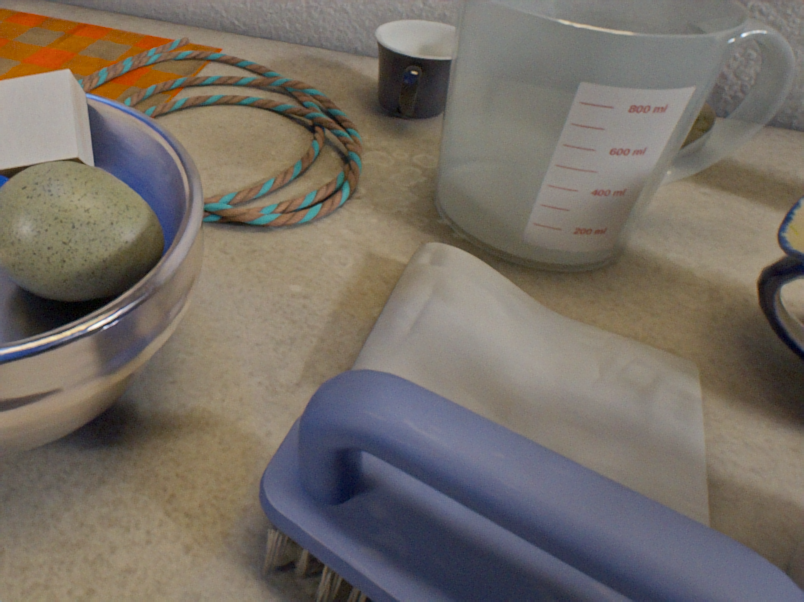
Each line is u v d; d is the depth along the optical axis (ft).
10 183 0.924
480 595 0.639
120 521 0.822
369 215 1.321
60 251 0.855
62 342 0.673
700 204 1.331
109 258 0.859
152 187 1.038
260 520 0.820
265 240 1.263
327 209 1.305
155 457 0.893
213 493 0.850
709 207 1.322
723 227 1.270
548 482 0.570
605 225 1.109
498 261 1.202
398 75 1.574
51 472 0.878
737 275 1.161
